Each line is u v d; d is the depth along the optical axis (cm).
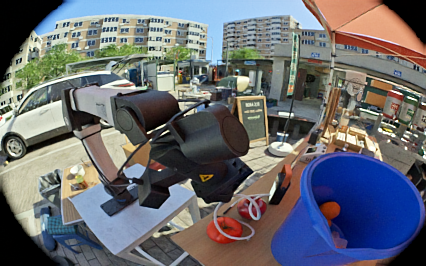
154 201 19.7
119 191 37.6
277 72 591.7
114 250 24.6
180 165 19.1
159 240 90.6
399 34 50.0
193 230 33.3
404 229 8.1
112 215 37.3
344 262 9.6
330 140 84.8
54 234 41.1
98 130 31.3
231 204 43.2
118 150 218.4
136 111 15.4
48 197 68.1
